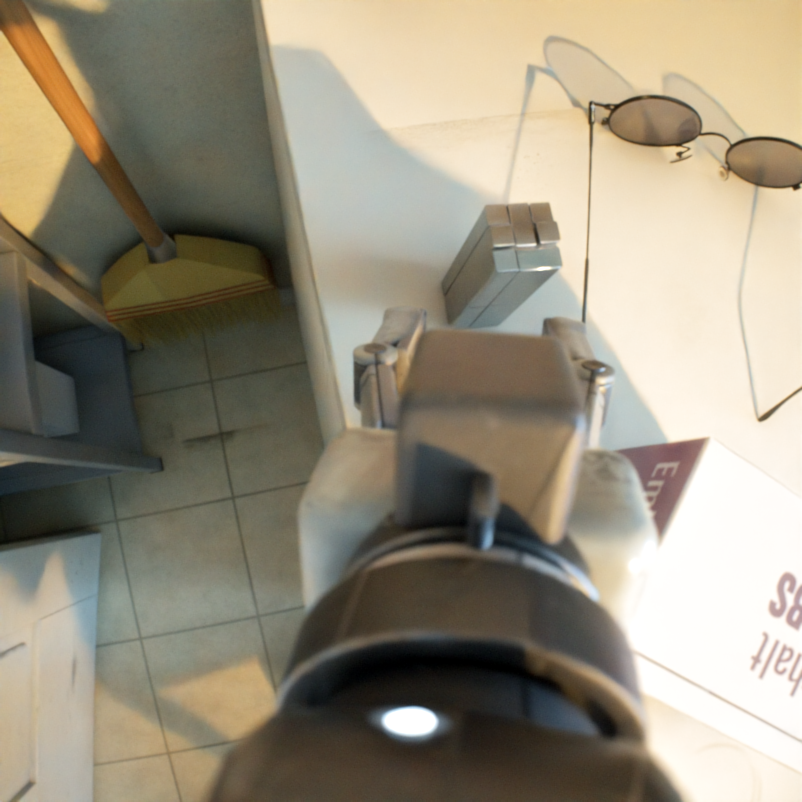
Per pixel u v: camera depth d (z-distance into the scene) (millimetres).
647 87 294
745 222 287
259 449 1131
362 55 280
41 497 1075
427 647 58
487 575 64
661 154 288
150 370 1133
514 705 56
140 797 1004
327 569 90
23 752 743
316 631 67
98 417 974
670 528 137
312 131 271
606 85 292
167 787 1013
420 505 76
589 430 123
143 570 1074
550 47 292
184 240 728
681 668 132
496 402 69
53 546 858
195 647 1062
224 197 725
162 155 603
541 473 71
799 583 138
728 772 243
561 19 296
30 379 615
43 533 1065
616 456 97
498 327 265
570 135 284
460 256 227
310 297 352
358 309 260
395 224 268
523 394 70
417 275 265
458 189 273
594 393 139
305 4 282
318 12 282
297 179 267
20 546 768
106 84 474
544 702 57
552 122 284
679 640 133
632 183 284
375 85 278
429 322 262
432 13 288
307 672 63
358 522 86
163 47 450
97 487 1089
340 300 260
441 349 82
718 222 286
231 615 1078
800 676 134
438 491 75
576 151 283
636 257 277
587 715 66
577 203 279
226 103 545
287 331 1171
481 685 58
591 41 296
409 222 268
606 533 81
